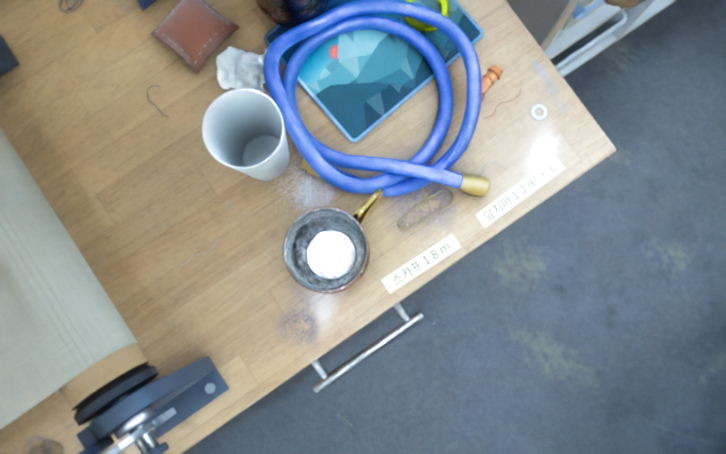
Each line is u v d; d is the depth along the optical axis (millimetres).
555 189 841
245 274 832
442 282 1624
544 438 1581
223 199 842
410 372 1601
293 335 823
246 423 1590
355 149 848
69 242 687
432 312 1616
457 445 1581
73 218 841
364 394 1596
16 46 867
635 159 1655
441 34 861
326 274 829
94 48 866
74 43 867
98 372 639
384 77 855
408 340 1609
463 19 863
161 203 842
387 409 1592
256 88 851
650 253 1629
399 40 860
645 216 1639
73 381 639
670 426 1583
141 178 846
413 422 1588
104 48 866
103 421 642
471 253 1632
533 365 1601
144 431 643
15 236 654
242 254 834
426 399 1593
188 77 860
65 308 647
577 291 1620
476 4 869
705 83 1675
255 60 843
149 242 837
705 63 1681
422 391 1596
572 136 848
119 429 653
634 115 1667
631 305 1615
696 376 1595
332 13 833
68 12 870
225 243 836
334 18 835
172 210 841
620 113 1668
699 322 1609
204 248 836
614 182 1649
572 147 847
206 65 862
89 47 866
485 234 835
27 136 853
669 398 1590
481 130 850
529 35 863
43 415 814
